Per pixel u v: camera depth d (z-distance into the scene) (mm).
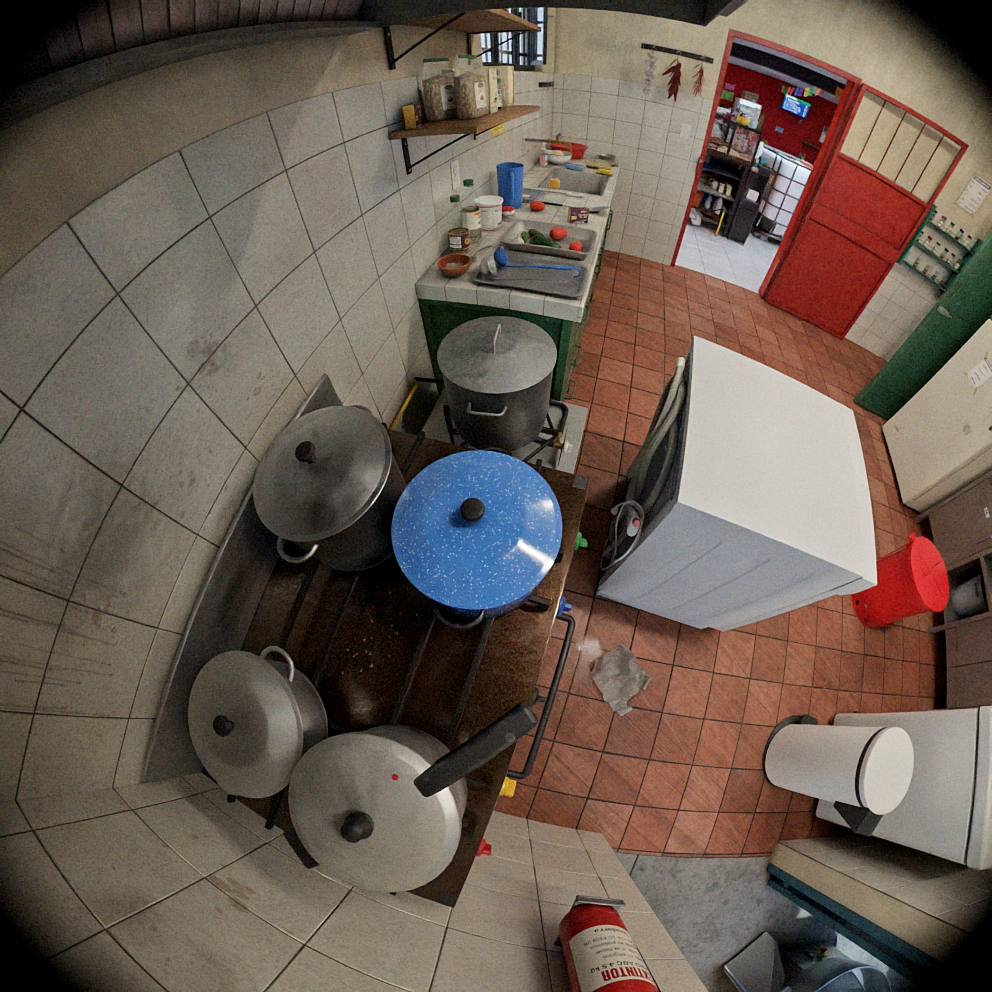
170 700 454
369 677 636
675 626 1418
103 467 350
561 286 1063
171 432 466
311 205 566
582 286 1034
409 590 713
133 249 283
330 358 840
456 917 439
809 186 1534
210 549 609
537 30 602
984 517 930
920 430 1418
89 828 217
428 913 432
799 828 899
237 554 614
